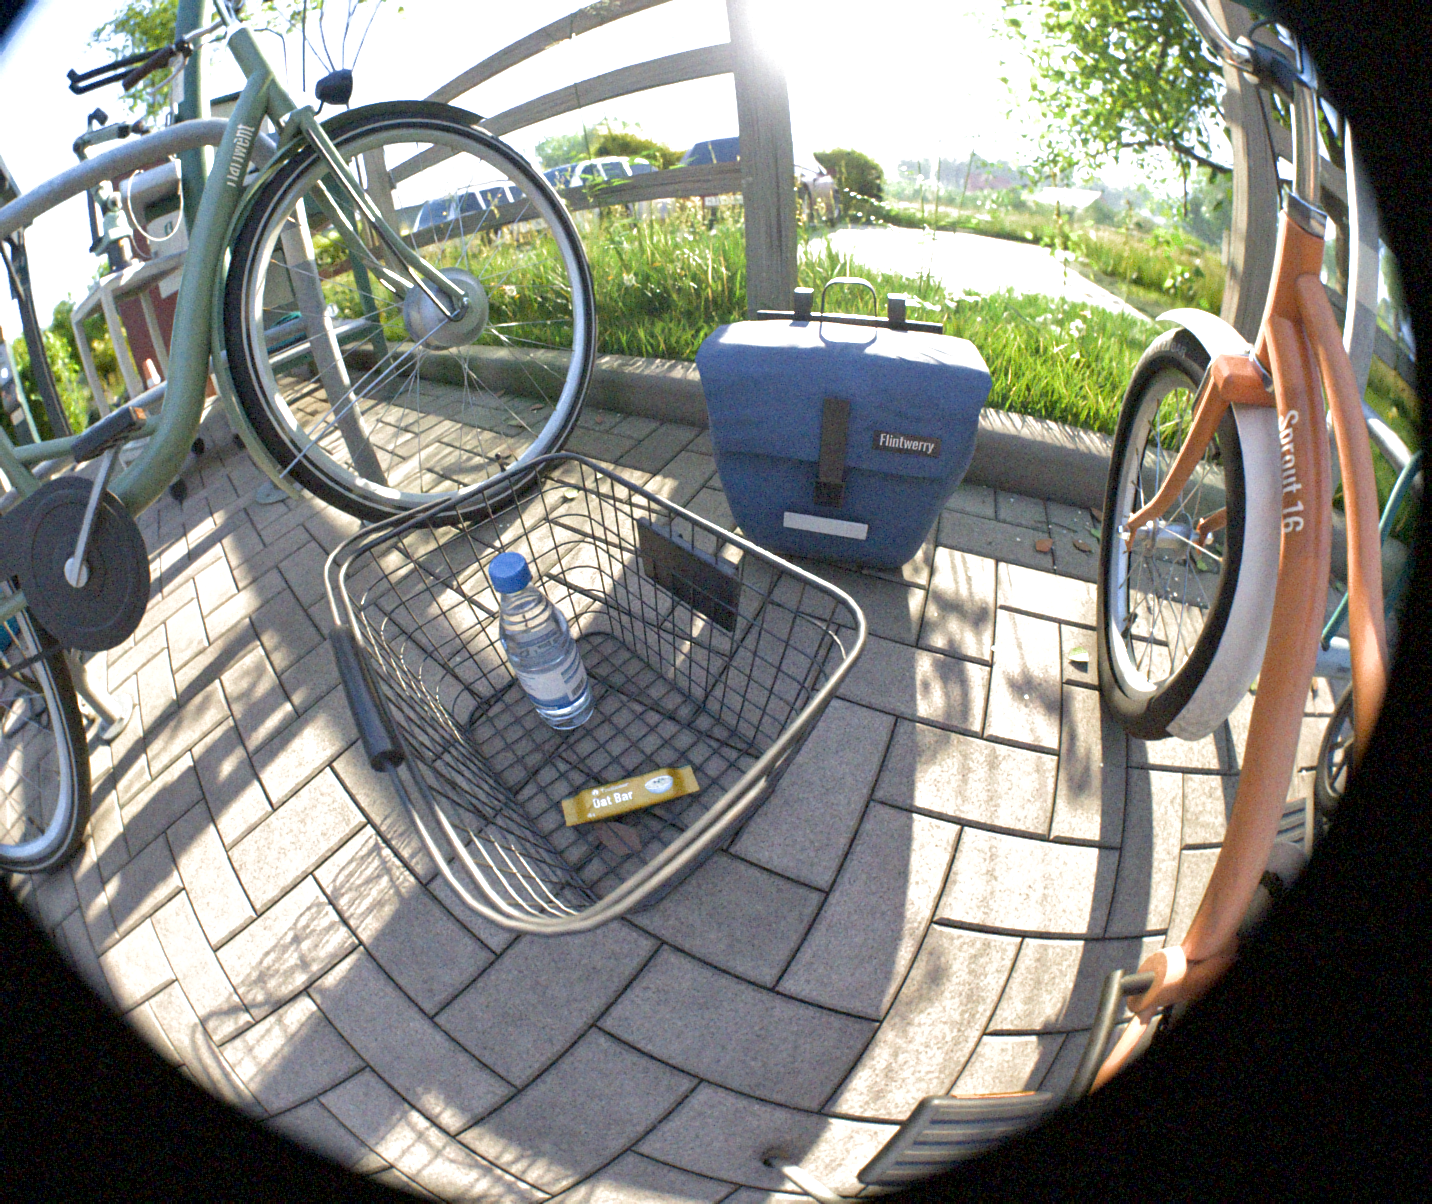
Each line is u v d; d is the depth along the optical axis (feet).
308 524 2.720
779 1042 0.469
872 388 1.367
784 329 1.663
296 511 2.894
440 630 1.874
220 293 2.393
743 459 1.773
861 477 1.572
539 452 2.860
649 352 3.879
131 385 2.632
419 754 1.351
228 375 2.660
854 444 1.469
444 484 3.003
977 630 1.508
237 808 0.982
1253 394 0.382
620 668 1.651
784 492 1.763
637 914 0.867
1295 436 0.244
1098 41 3.329
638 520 1.341
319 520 2.753
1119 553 1.257
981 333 3.340
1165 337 0.820
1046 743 1.012
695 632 1.766
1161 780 0.650
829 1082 0.313
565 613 1.928
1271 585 0.303
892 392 1.344
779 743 0.618
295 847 0.920
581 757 1.337
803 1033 0.480
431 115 1.928
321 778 1.192
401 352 5.497
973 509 2.139
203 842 0.790
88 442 0.644
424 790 0.574
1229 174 2.904
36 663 0.543
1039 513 1.999
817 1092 0.291
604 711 1.491
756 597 1.885
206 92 1.678
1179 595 1.229
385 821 1.088
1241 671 0.335
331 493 1.806
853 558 1.852
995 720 1.163
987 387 1.193
